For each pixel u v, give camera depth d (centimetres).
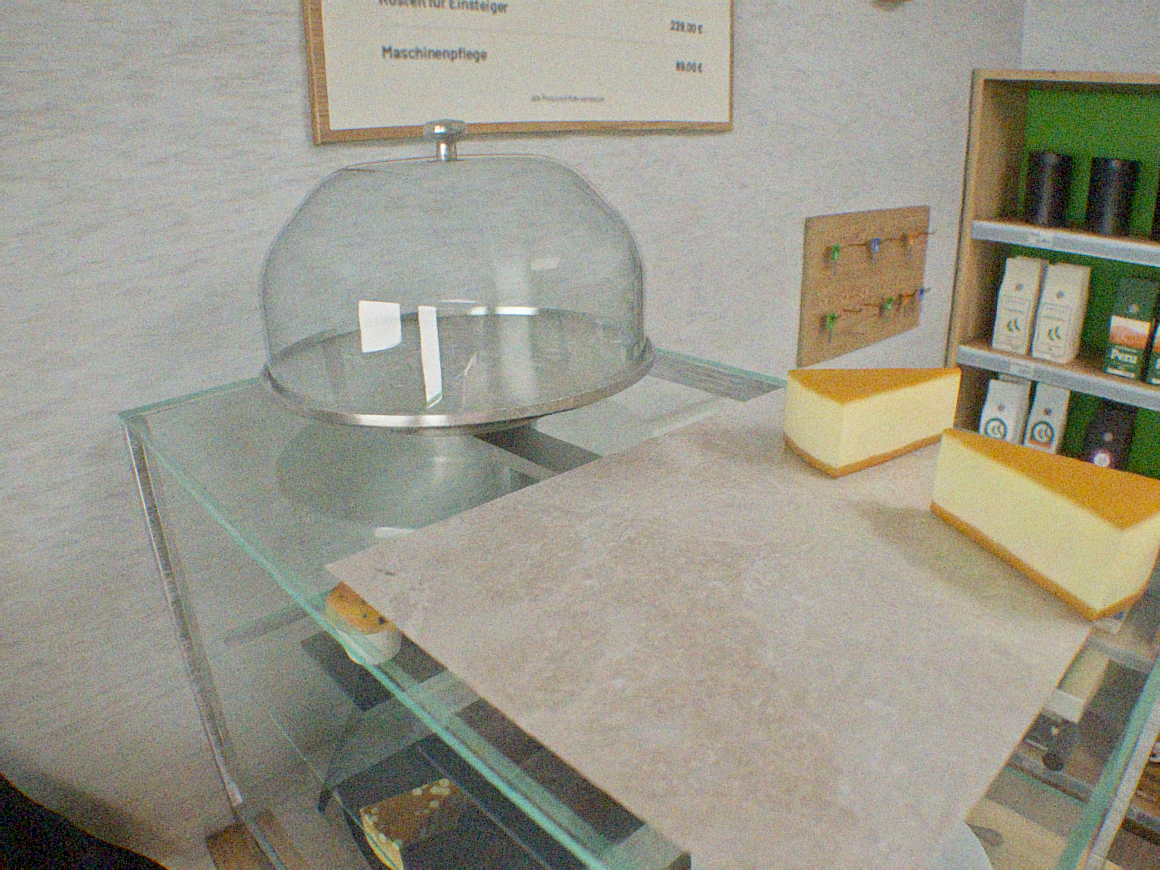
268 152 68.2
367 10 68.6
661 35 94.3
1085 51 168.7
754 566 38.4
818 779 25.4
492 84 80.3
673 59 96.9
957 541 39.9
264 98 66.4
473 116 79.9
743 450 51.8
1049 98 176.7
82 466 64.2
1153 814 173.3
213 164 65.1
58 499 63.4
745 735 27.6
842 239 136.3
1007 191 184.0
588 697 29.8
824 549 39.7
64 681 67.3
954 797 24.2
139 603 70.9
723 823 23.9
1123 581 32.0
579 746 27.3
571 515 43.8
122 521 68.0
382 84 72.0
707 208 111.8
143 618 71.6
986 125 165.9
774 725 28.0
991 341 187.9
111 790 73.0
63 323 60.1
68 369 61.4
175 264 65.4
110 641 69.7
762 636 33.1
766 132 116.5
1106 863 74.5
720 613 34.8
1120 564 31.4
